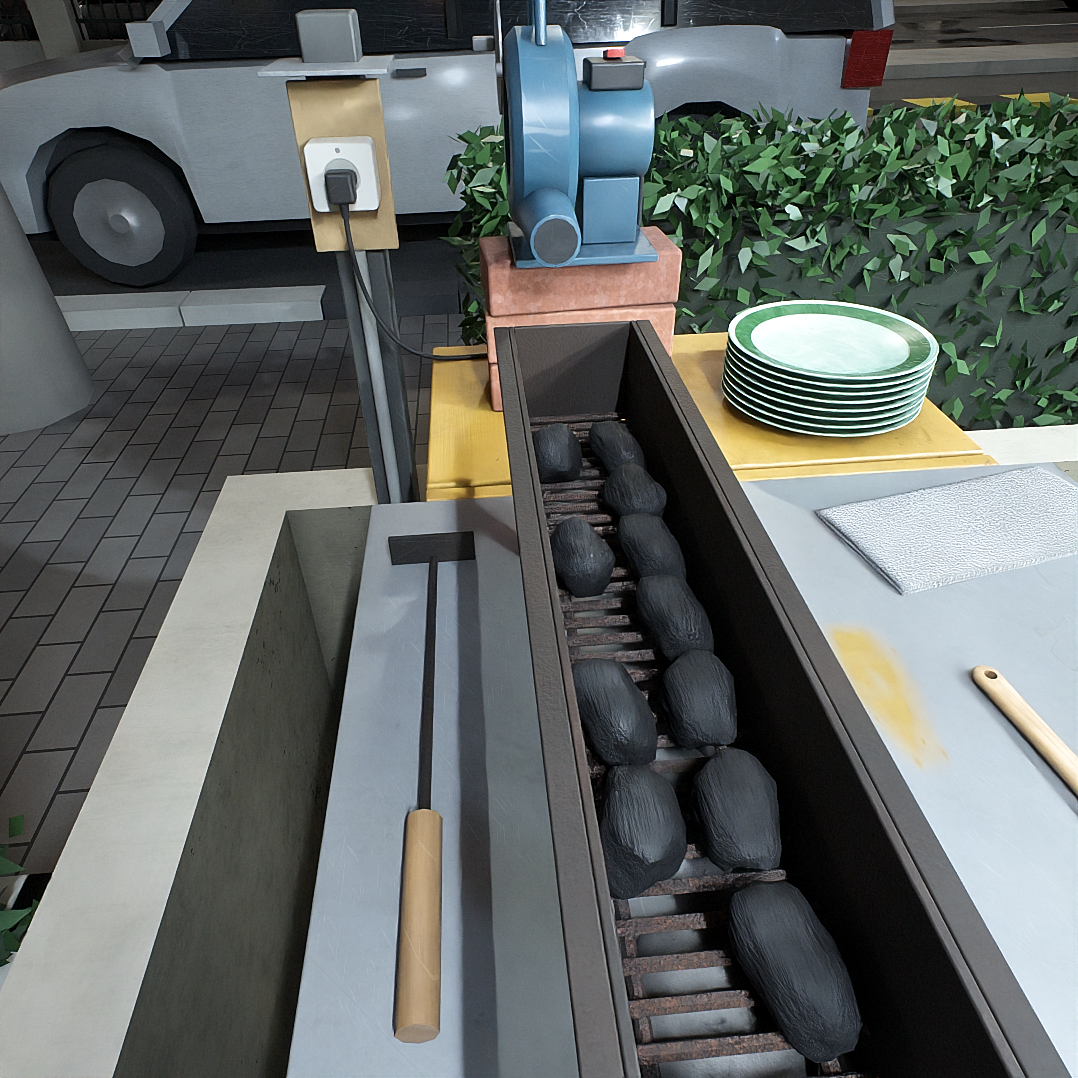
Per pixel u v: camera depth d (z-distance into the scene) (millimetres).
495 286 779
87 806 827
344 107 864
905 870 231
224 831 901
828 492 725
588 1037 197
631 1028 198
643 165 739
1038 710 514
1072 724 504
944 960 214
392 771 483
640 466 499
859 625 581
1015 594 606
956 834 443
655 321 817
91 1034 652
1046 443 1395
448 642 574
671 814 297
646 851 286
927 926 221
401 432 1122
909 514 684
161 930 727
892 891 240
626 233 778
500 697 530
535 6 655
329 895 420
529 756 491
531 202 686
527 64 660
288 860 1152
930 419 834
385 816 458
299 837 1220
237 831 944
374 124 876
